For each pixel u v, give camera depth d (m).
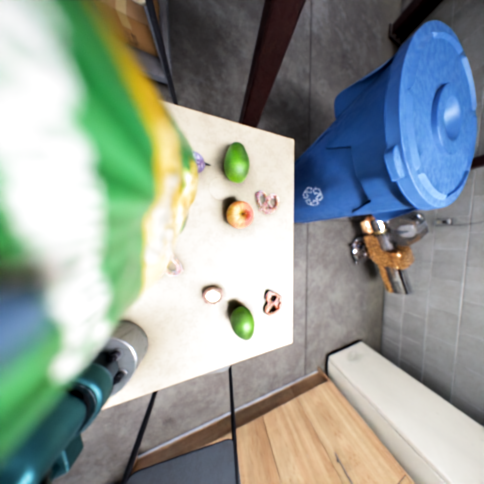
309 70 1.228
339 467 0.848
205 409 1.086
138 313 0.270
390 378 1.253
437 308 1.435
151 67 0.751
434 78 0.400
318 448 0.926
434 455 0.811
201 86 0.930
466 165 0.523
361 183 0.514
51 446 0.133
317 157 0.667
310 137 1.279
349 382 1.272
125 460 0.912
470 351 1.255
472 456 0.805
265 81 0.485
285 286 0.392
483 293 1.185
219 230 0.316
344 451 0.911
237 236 0.332
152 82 0.834
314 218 0.980
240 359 0.356
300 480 0.805
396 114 0.357
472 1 1.189
